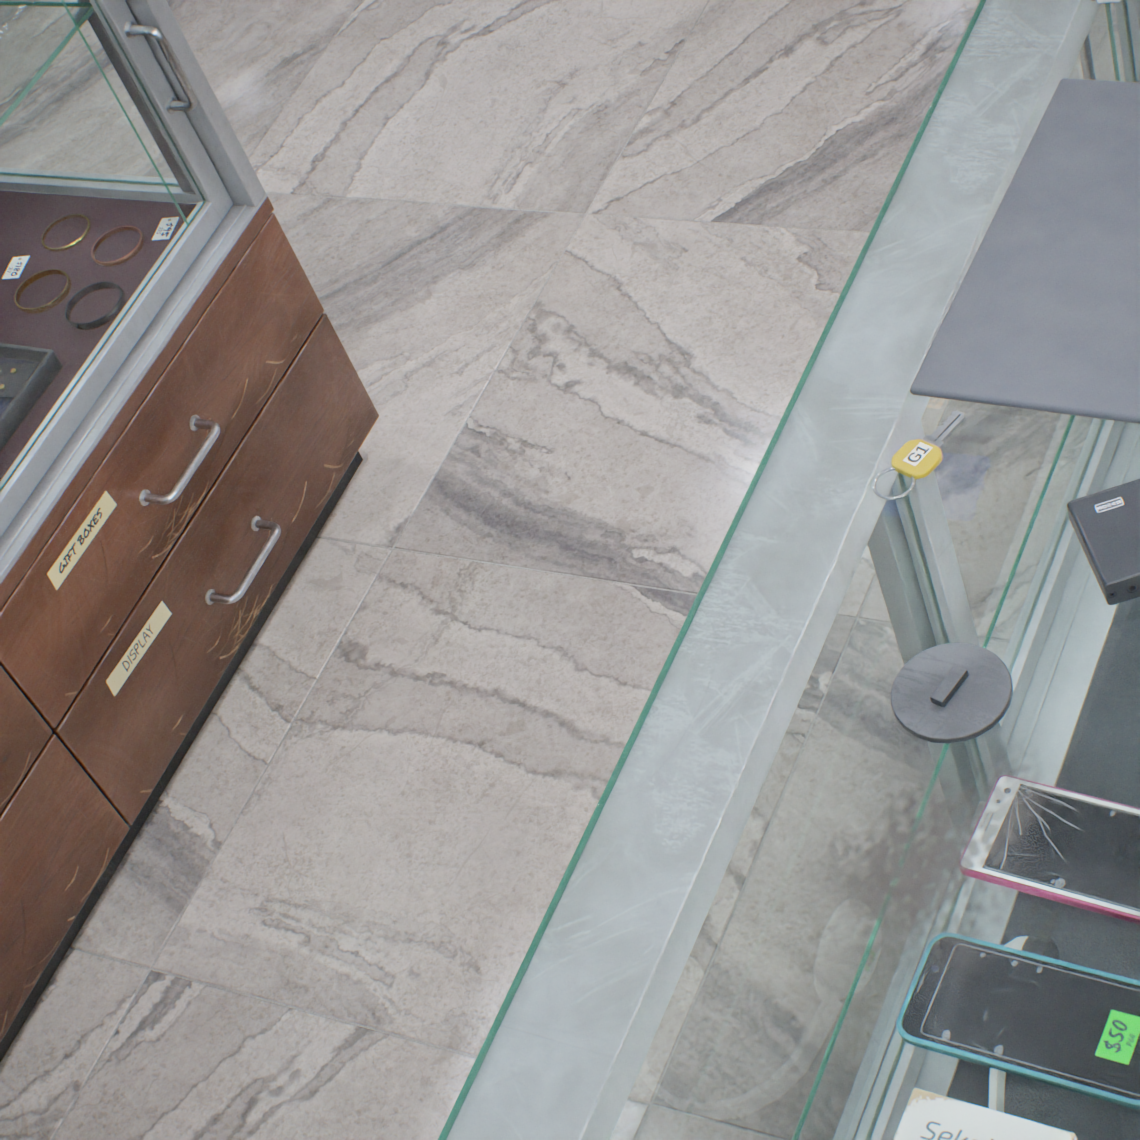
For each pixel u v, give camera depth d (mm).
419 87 3315
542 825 2368
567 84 3213
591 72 3215
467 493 2727
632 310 2857
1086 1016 1271
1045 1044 1267
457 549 2670
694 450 2663
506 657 2536
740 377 2720
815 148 2960
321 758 2518
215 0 3642
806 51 3101
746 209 2920
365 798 2462
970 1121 1211
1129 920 1308
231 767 2548
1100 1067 1249
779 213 2896
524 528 2660
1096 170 1354
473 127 3211
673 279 2873
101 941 2439
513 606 2584
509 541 2653
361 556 2709
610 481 2670
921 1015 1300
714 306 2817
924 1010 1302
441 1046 2228
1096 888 1322
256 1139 2219
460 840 2386
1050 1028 1272
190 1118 2257
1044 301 1295
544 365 2837
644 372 2775
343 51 3436
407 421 2844
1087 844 1342
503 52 3311
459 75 3305
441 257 3039
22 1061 2364
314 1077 2246
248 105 3416
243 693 2618
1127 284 1285
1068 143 1377
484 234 3045
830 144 2957
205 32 3588
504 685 2510
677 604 2513
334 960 2332
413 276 3030
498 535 2665
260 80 3451
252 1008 2323
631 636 2502
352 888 2386
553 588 2584
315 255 3123
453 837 2392
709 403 2707
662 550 2573
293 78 3428
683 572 2542
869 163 2909
